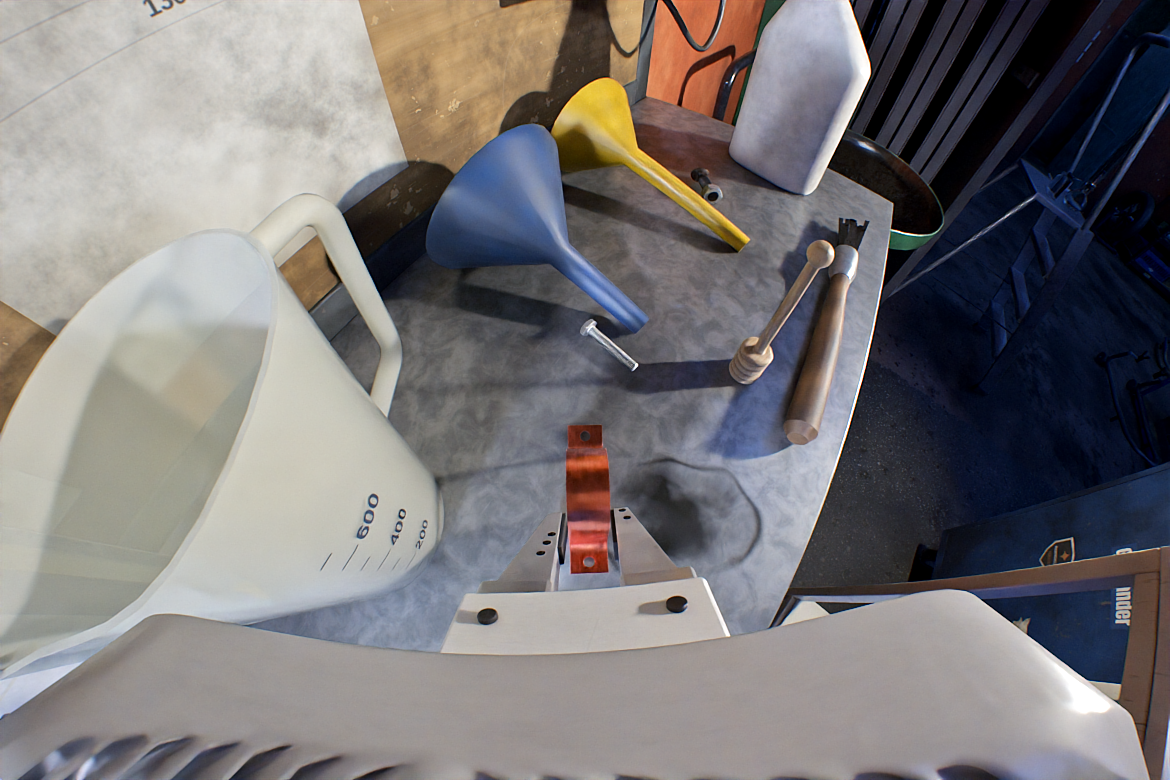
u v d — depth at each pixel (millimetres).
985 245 1843
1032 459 1162
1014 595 310
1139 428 1256
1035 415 1266
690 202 291
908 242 547
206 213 132
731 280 284
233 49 102
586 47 297
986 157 644
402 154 219
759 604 181
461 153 263
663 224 310
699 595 103
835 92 248
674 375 243
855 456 1163
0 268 62
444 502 200
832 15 207
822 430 229
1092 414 1285
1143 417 1231
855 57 221
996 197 2225
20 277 69
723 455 220
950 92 611
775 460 219
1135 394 1351
